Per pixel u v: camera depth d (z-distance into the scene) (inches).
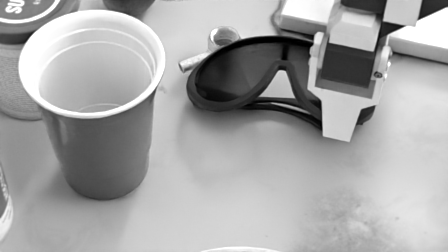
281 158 30.23
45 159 30.07
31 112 30.66
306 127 31.01
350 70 22.42
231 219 28.81
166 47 33.08
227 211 28.98
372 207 29.15
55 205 29.02
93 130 25.81
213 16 34.04
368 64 22.22
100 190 28.51
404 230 28.66
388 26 22.51
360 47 22.16
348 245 28.31
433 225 28.78
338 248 28.24
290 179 29.74
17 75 29.34
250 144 30.56
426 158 30.32
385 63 22.25
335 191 29.49
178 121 31.09
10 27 27.92
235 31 32.10
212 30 32.09
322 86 23.36
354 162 30.18
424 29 32.76
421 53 32.65
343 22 22.18
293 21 33.15
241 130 30.90
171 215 28.86
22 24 28.14
